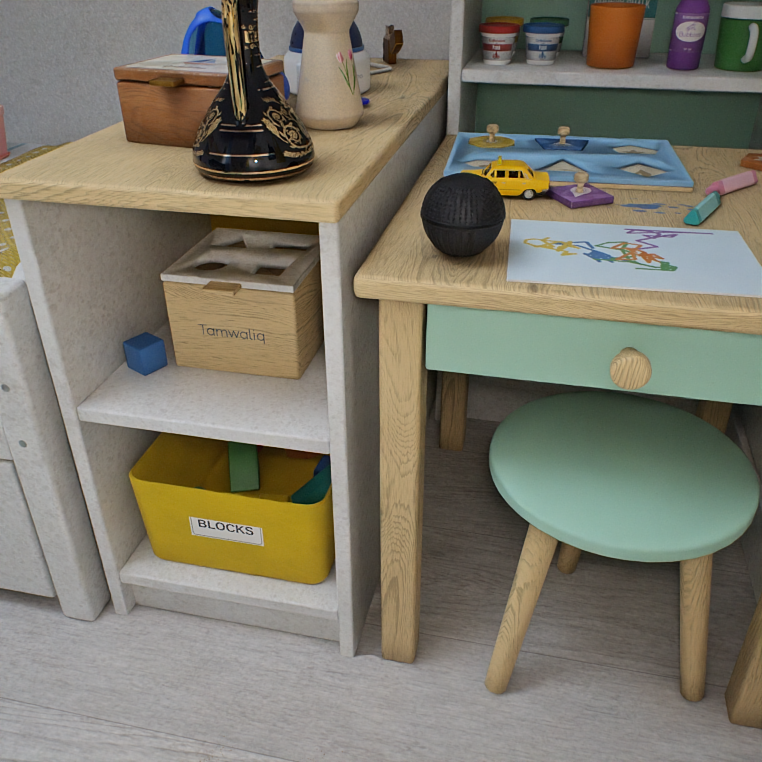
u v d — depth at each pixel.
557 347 0.639
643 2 1.067
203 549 0.901
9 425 0.795
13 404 0.778
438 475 1.196
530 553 0.763
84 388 0.804
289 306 0.791
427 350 0.669
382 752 0.796
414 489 0.751
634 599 0.975
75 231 0.758
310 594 0.885
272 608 0.886
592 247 0.670
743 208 0.766
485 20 1.114
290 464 1.093
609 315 0.591
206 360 0.851
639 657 0.898
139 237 0.879
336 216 0.606
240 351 0.834
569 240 0.685
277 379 0.839
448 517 1.111
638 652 0.904
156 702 0.848
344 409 0.714
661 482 0.728
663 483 0.727
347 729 0.819
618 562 1.032
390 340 0.669
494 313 0.636
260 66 0.626
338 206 0.603
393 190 0.816
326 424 0.763
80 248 0.770
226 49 0.584
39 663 0.893
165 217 0.933
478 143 0.947
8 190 0.660
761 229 0.713
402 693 0.857
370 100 0.942
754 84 0.958
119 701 0.849
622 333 0.619
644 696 0.853
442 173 0.877
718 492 0.715
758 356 0.604
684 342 0.611
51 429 0.813
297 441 0.748
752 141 1.171
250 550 0.883
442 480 1.185
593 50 1.020
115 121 1.425
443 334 0.656
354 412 0.752
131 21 1.323
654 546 0.657
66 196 0.650
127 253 0.857
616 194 0.807
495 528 1.091
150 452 0.915
